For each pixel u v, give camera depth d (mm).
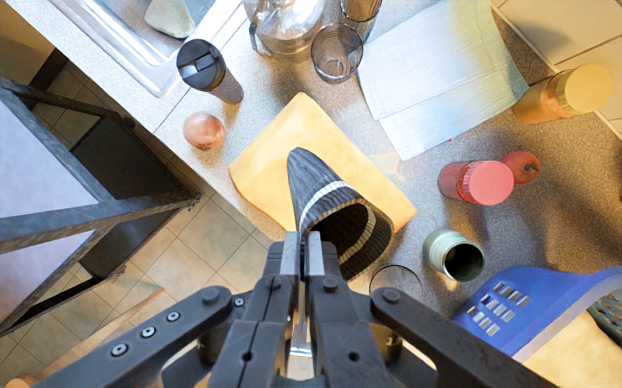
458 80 503
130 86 541
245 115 539
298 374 653
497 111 513
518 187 535
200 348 80
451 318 572
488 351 65
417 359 84
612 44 408
